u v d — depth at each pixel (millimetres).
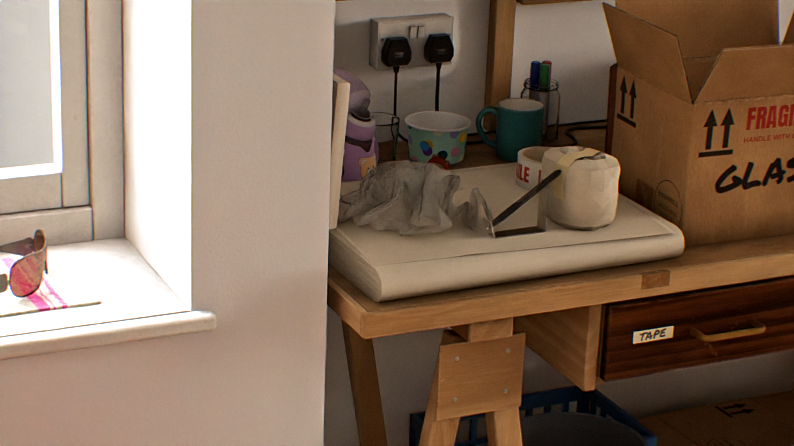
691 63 2950
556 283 2617
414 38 3170
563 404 3465
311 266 2518
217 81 2369
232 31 2355
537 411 3598
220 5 2336
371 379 3279
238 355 2515
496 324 2608
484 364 2650
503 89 3288
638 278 2658
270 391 2556
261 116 2412
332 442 3416
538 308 2599
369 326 2488
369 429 3312
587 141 3279
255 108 2404
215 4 2333
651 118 2817
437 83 3202
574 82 3384
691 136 2716
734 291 2746
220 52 2357
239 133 2406
